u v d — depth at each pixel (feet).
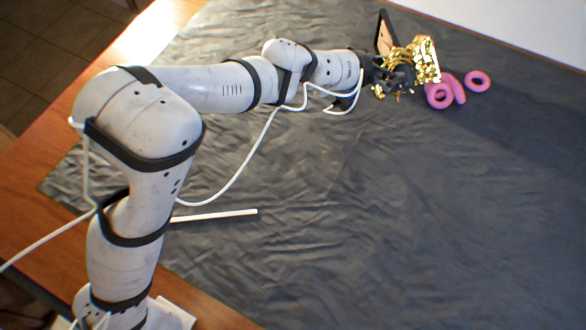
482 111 3.916
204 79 1.599
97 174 3.690
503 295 3.125
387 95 4.027
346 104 2.811
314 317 3.084
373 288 3.173
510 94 4.002
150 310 2.475
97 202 3.562
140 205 1.347
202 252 3.336
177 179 1.389
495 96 3.995
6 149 5.415
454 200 3.498
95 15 8.416
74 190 3.620
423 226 3.397
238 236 3.392
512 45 4.302
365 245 3.333
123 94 1.202
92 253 1.607
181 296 3.179
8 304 4.829
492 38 4.353
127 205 1.374
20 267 3.310
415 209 3.468
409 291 3.156
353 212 3.468
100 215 1.508
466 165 3.651
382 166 3.665
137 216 1.395
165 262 3.303
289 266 3.267
